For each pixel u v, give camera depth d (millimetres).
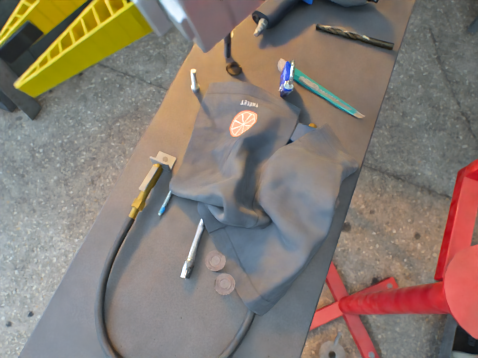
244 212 424
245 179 445
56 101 1404
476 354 1048
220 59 550
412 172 1364
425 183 1351
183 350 417
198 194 436
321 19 582
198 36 210
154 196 476
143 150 496
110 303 431
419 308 694
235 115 503
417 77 1504
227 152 478
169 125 510
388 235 1281
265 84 538
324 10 588
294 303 439
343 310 1136
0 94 1296
